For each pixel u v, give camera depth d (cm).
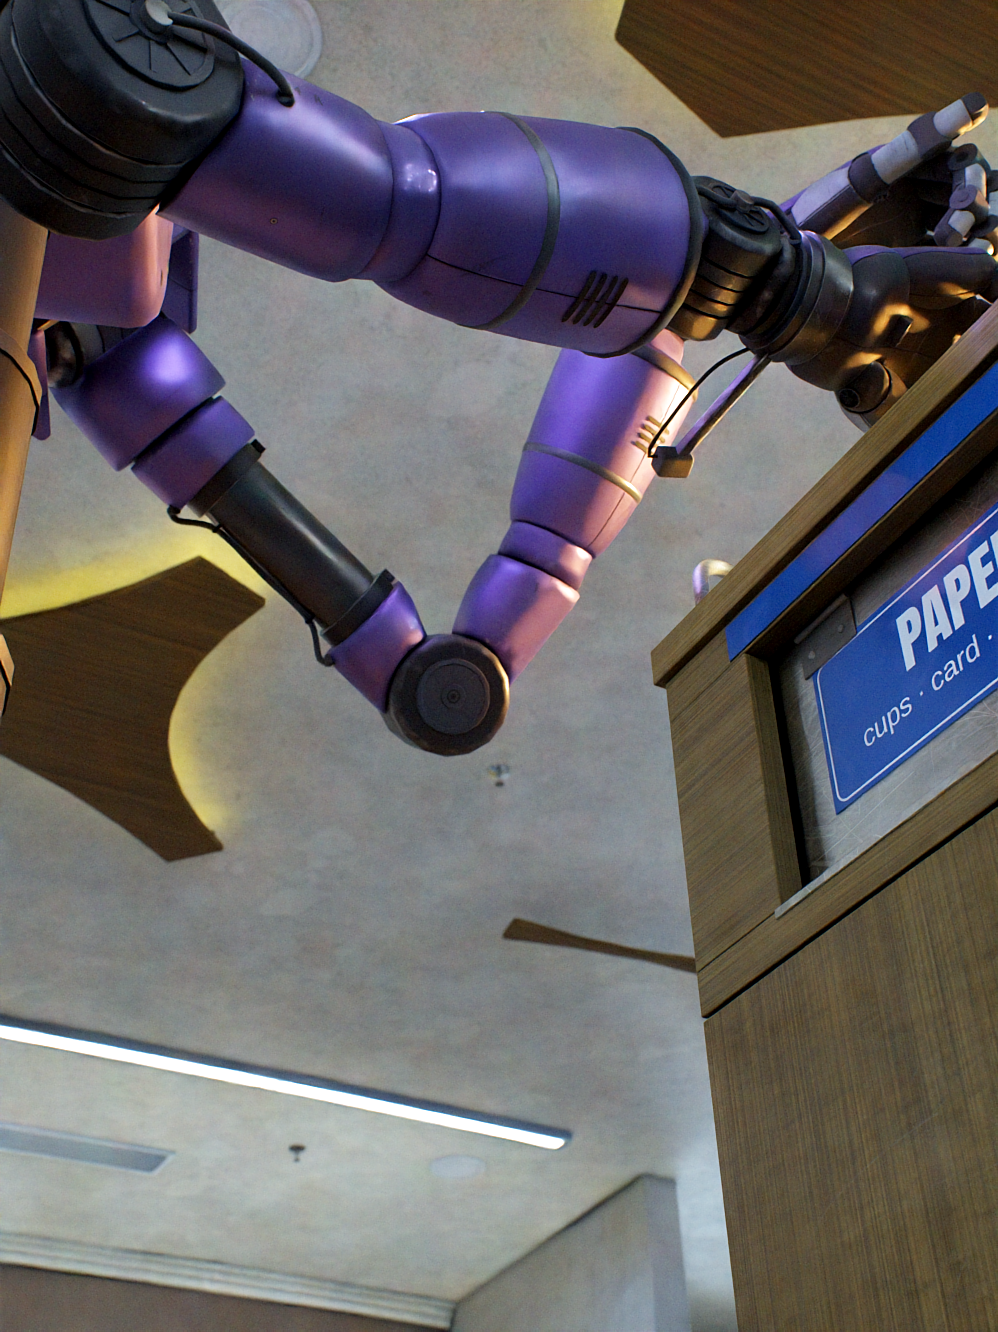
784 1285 98.1
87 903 527.0
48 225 97.9
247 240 101.8
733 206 123.6
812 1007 102.3
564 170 109.9
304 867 514.9
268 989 570.3
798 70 305.3
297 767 476.3
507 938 530.1
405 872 518.4
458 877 521.1
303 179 99.6
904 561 110.5
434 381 370.0
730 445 386.3
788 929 106.4
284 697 452.4
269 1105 634.9
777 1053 104.1
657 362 175.6
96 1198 691.7
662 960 542.1
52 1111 632.8
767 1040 105.2
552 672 446.7
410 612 173.7
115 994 569.8
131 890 522.1
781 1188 100.5
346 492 395.0
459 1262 753.4
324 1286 763.9
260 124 97.6
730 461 390.1
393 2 304.5
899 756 105.4
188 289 174.4
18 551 408.0
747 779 114.7
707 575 131.4
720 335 362.2
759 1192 102.1
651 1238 673.6
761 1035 105.9
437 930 544.4
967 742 100.5
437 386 371.1
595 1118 649.6
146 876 516.4
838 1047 99.4
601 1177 689.9
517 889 527.0
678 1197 705.7
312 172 99.7
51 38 90.0
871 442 112.0
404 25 307.7
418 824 499.0
